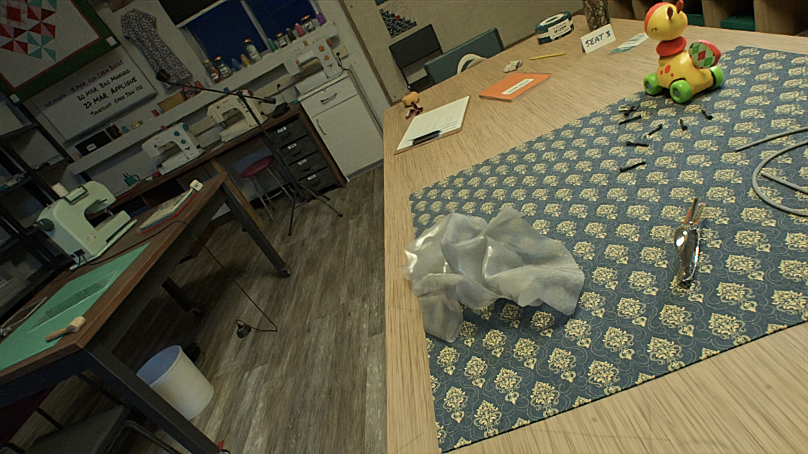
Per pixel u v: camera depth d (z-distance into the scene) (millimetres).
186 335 2702
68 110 3784
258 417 1779
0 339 1600
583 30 1515
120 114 3838
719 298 448
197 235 2025
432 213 889
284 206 3994
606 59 1178
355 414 1559
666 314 460
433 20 3582
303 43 3331
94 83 3690
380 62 3718
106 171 4081
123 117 3852
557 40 1560
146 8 3455
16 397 1380
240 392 1972
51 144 3932
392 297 714
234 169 4140
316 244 2956
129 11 3369
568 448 396
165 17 3493
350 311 2111
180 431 1479
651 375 414
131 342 2998
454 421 469
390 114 1776
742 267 466
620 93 963
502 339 533
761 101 697
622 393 415
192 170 4089
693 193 593
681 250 455
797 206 499
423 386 531
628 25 1335
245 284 2939
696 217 515
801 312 400
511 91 1278
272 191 4266
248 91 3393
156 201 3743
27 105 3759
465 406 478
